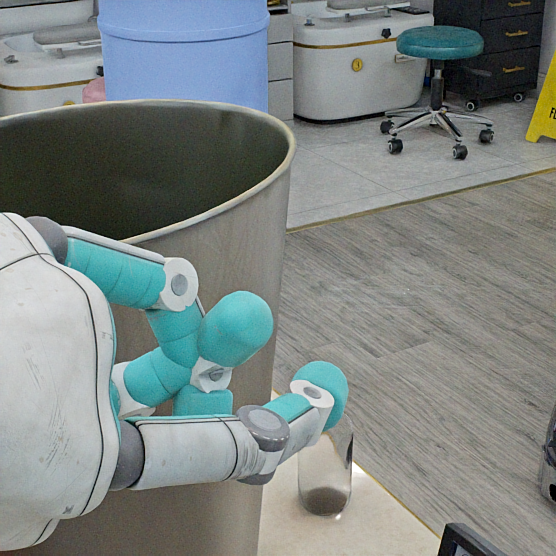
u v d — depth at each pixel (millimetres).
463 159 3965
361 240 3222
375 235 3258
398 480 2056
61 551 473
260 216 475
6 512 260
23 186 596
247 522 553
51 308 253
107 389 264
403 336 2624
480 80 4488
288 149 526
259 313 323
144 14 2509
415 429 2226
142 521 480
